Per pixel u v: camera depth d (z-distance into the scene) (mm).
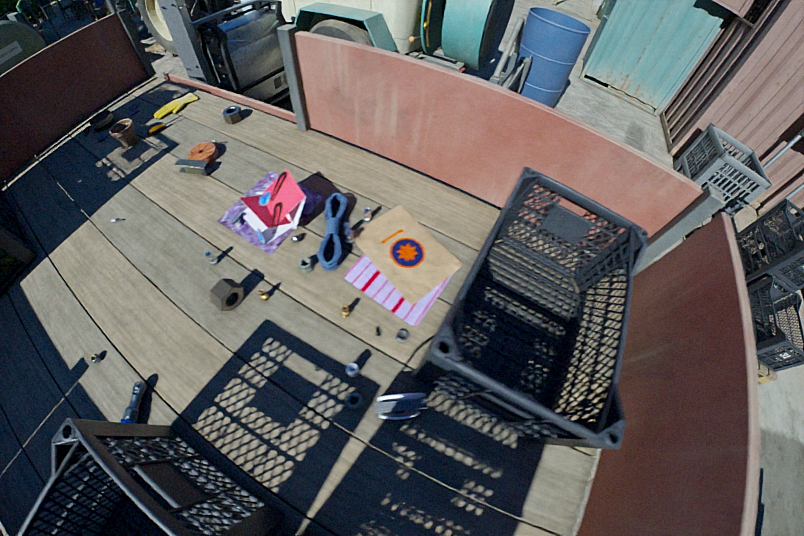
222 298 681
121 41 1158
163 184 954
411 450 610
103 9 2873
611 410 438
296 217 853
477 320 778
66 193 920
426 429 637
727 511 261
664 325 626
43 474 432
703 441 370
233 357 677
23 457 435
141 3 2441
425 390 685
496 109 744
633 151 632
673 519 334
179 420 579
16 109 842
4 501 361
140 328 678
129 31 1151
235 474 539
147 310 708
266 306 758
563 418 400
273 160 1052
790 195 2014
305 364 691
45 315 643
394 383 688
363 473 575
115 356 628
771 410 1302
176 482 386
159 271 774
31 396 519
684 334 544
